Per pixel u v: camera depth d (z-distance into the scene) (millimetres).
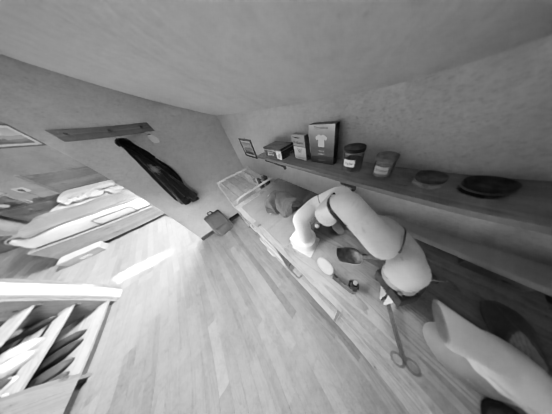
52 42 556
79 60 658
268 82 480
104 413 1075
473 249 497
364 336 448
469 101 375
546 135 353
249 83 509
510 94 346
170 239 2217
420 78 399
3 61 950
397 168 545
